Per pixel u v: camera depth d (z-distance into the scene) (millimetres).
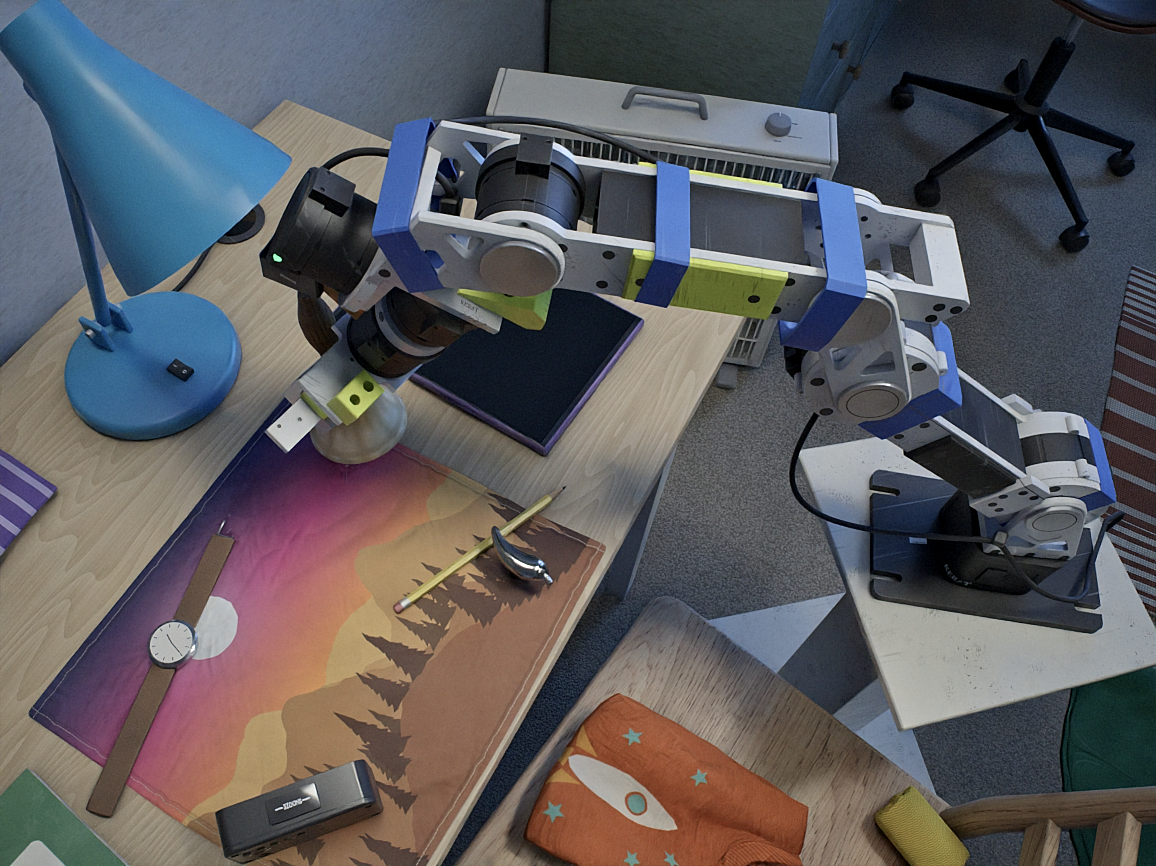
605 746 885
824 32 1370
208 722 652
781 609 1500
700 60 1460
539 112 1315
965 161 2117
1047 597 733
